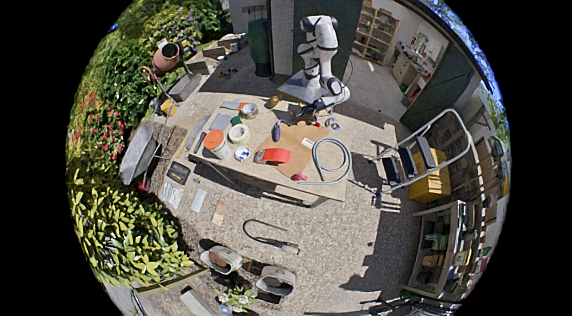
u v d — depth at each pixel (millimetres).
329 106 760
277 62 1928
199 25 2510
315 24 472
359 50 3255
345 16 924
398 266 1111
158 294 752
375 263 1184
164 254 648
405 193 1536
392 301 855
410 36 1789
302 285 1131
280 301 1035
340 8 835
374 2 1421
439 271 604
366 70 2854
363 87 2461
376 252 1245
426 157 942
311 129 885
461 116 902
